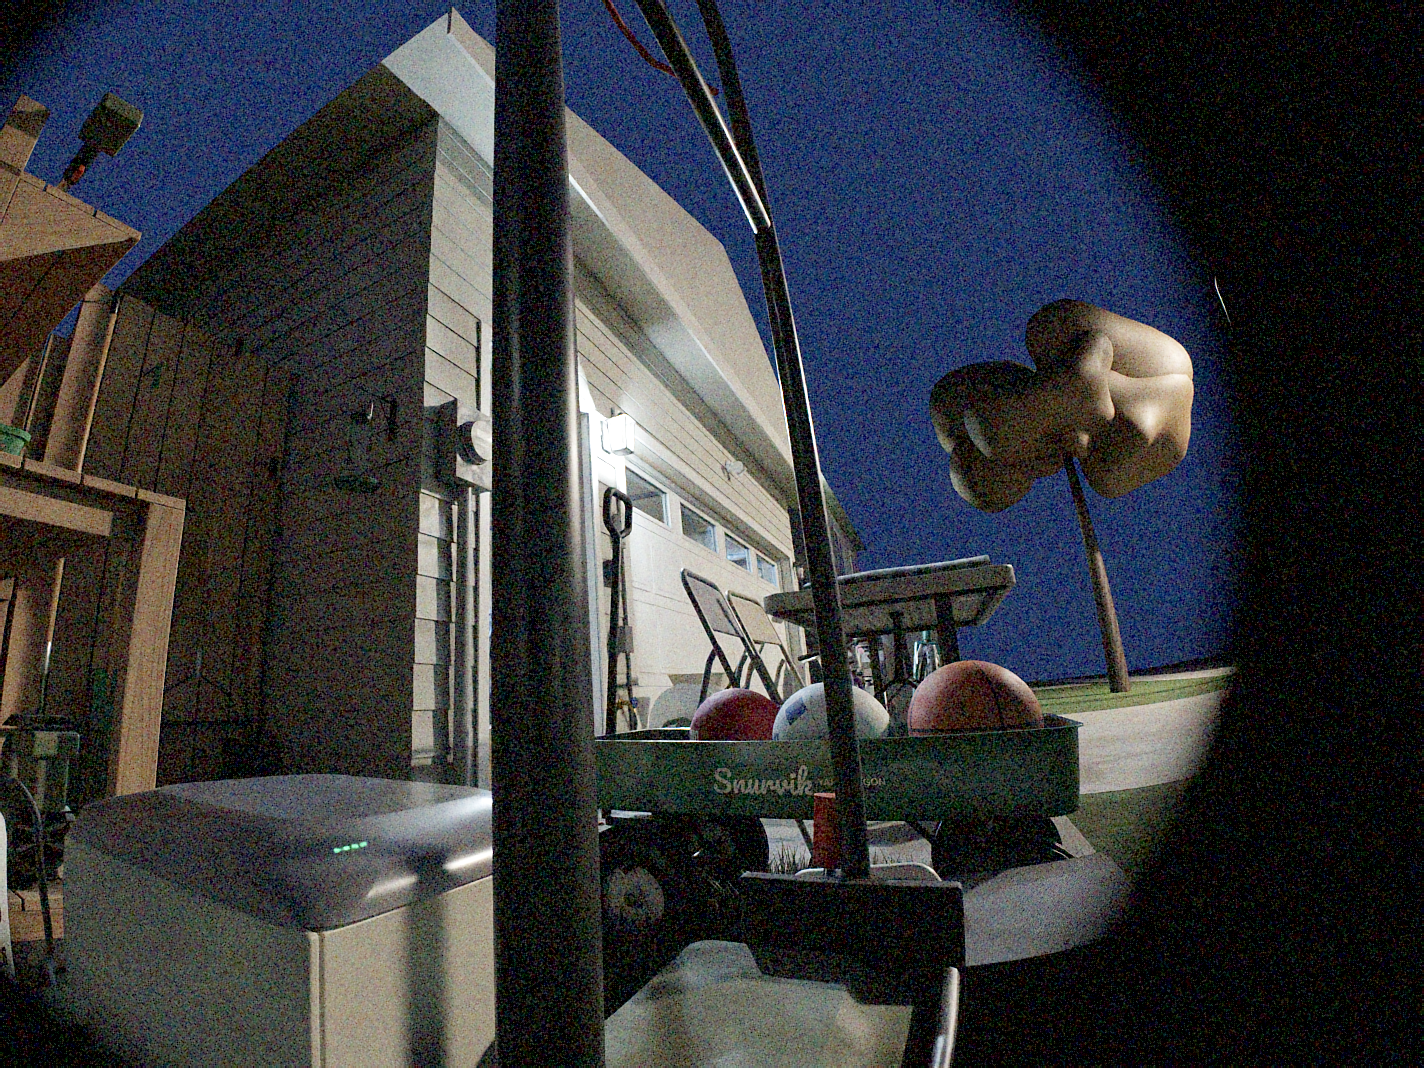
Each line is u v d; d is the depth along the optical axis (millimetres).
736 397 5655
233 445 2547
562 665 124
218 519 2433
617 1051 291
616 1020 325
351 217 2974
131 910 358
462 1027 331
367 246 2824
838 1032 291
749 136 632
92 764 1866
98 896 387
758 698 1282
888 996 341
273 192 3182
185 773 2125
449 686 2169
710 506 5583
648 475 4562
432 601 2173
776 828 2099
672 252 4380
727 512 5780
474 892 364
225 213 3299
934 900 381
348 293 2808
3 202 904
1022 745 815
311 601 2435
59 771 919
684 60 419
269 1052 264
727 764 1046
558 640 125
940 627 1428
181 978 314
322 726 2232
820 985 347
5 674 1703
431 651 2123
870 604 1535
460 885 357
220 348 2564
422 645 2093
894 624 1885
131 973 346
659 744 1118
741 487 6347
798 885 431
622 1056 286
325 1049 258
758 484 7063
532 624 125
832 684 471
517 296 149
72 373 2028
